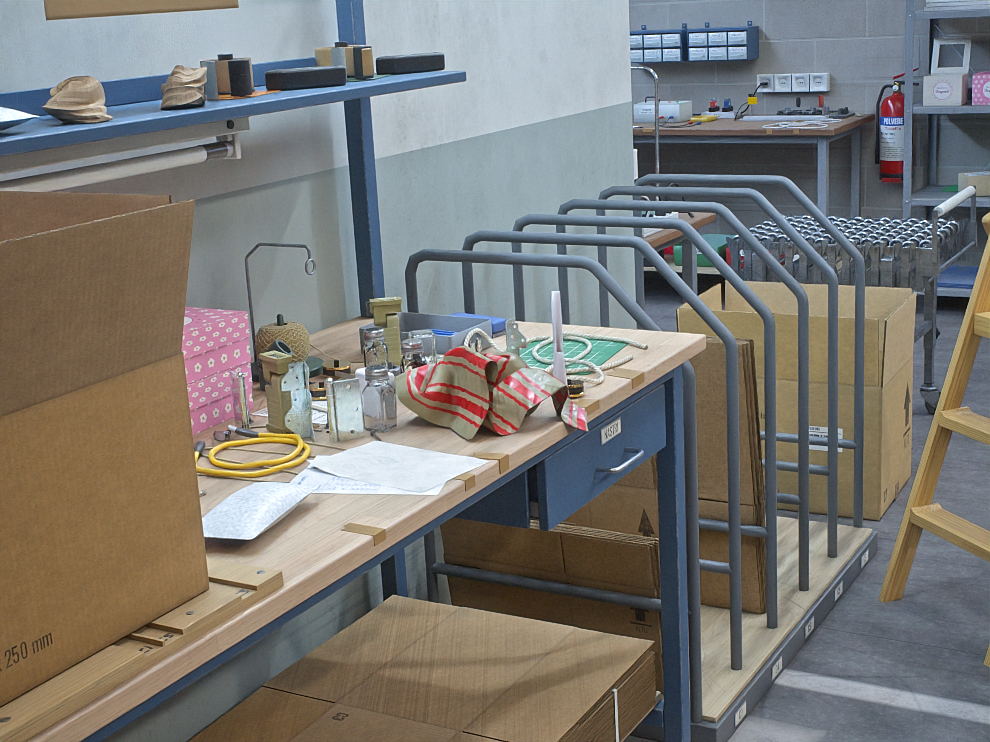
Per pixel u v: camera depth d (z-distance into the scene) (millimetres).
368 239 2909
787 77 7062
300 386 2159
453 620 2945
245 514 1761
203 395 2230
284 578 1654
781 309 4576
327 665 2779
